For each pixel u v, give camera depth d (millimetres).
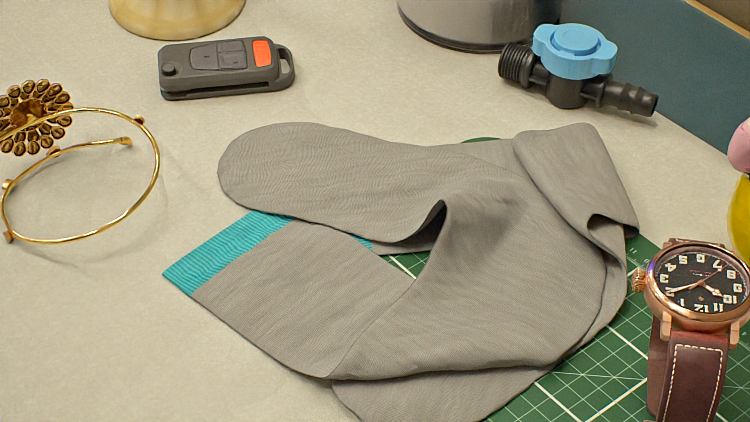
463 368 593
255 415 587
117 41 787
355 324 618
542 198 675
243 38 765
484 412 583
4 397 594
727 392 595
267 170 701
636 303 634
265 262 648
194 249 659
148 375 603
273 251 654
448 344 593
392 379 596
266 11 810
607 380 599
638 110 725
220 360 610
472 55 779
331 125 732
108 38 789
